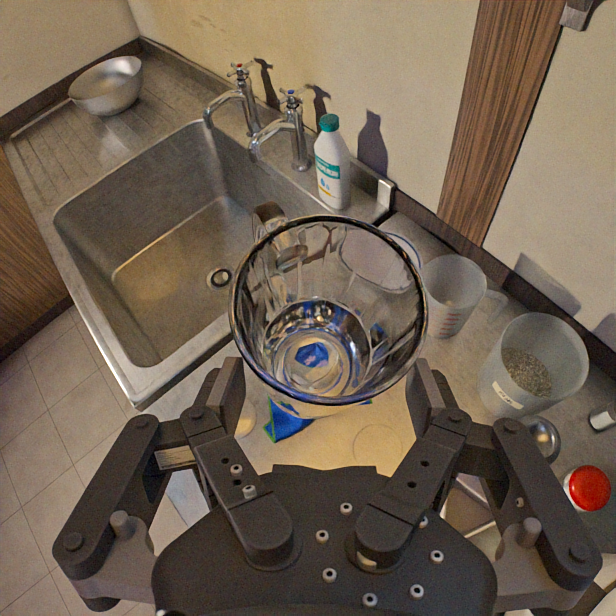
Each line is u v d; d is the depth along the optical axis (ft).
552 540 0.281
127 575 0.284
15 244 4.733
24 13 3.186
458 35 1.436
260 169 3.096
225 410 0.473
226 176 3.816
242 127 3.193
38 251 5.051
